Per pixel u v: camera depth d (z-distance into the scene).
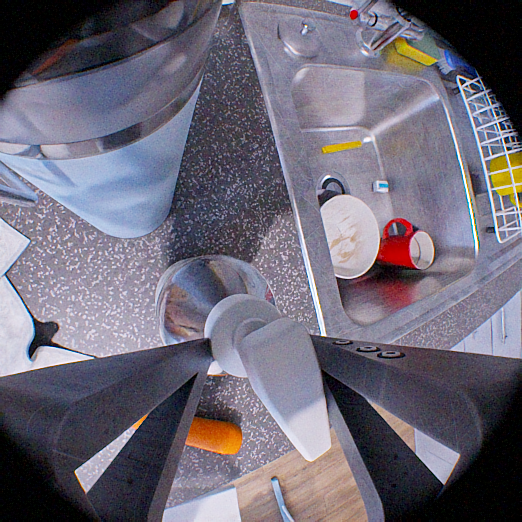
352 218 0.504
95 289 0.236
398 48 0.374
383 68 0.366
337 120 0.509
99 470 0.231
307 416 0.076
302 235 0.309
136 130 0.060
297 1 0.317
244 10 0.285
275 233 0.300
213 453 0.273
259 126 0.294
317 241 0.317
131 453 0.059
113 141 0.059
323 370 0.084
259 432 0.292
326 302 0.320
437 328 0.402
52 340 0.222
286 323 0.076
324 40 0.327
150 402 0.052
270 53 0.298
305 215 0.310
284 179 0.305
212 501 0.345
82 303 0.232
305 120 0.477
